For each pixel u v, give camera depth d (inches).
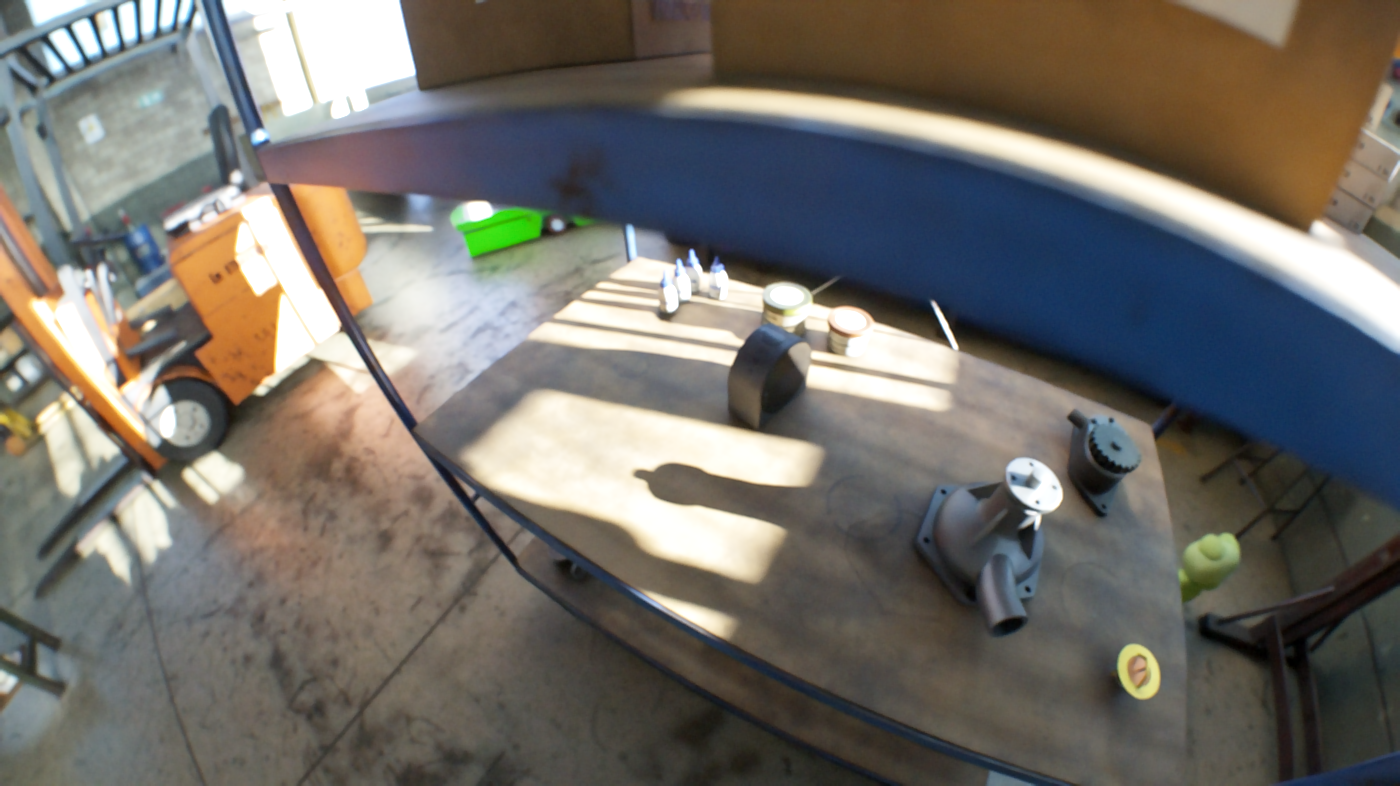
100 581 38.22
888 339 33.22
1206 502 51.10
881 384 29.53
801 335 33.38
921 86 5.84
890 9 5.29
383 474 60.81
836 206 4.26
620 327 34.77
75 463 56.54
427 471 61.51
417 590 47.70
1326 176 2.71
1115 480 20.37
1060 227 3.18
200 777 24.74
